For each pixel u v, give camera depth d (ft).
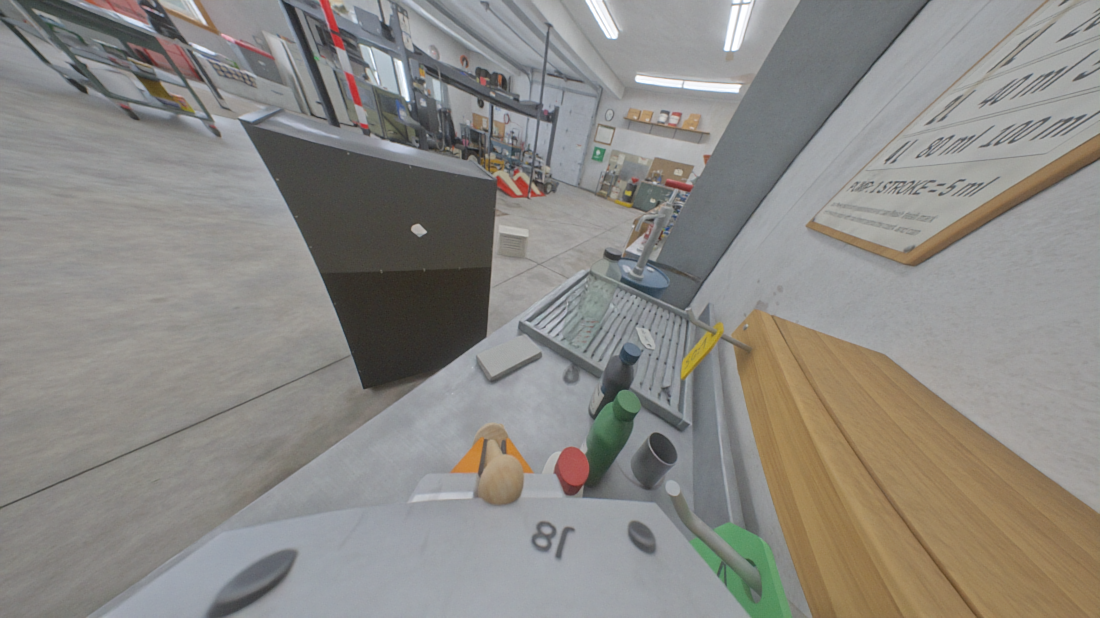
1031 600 0.431
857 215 1.439
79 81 11.182
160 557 2.882
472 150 21.104
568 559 0.166
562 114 29.229
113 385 3.931
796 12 2.869
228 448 3.475
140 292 5.117
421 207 2.952
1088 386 0.661
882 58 2.730
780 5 11.527
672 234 4.057
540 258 10.368
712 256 3.907
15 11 16.084
